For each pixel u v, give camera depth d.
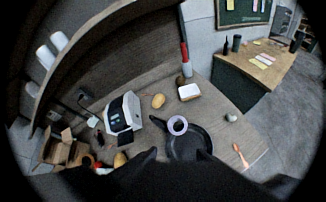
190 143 0.295
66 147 0.360
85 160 0.278
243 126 0.250
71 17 0.171
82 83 0.441
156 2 0.188
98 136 0.437
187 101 0.440
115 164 0.258
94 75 0.446
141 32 0.378
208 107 0.372
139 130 0.420
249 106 0.467
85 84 0.457
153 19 0.343
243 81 0.456
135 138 0.394
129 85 0.609
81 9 0.173
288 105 0.526
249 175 0.415
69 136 0.339
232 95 0.636
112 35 0.334
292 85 0.583
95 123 0.590
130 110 0.381
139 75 0.577
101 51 0.368
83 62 0.358
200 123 0.338
